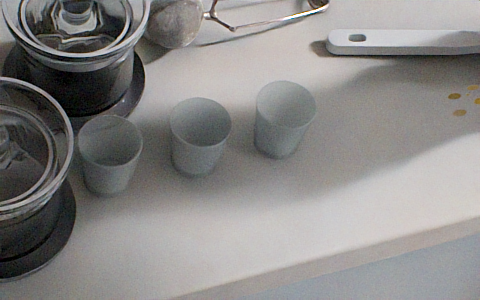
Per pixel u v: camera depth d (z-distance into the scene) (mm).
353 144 760
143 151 728
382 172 749
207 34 801
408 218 729
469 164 765
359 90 791
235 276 682
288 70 792
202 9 772
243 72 784
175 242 689
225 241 696
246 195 720
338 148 756
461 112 793
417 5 854
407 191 742
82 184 705
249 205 715
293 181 732
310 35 816
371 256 732
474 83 813
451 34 817
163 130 741
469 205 743
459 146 774
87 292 659
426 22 844
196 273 678
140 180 714
